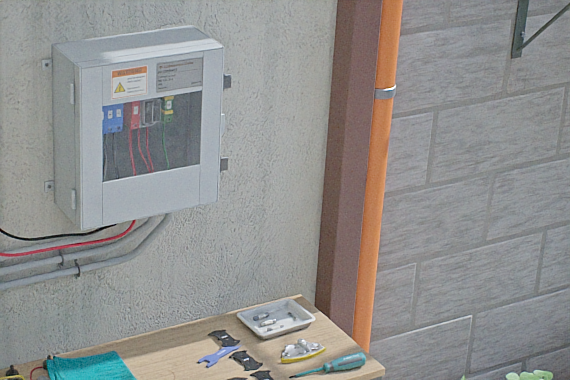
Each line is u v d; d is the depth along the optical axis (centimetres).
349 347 301.0
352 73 290.4
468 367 364.0
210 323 306.7
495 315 360.8
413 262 337.1
